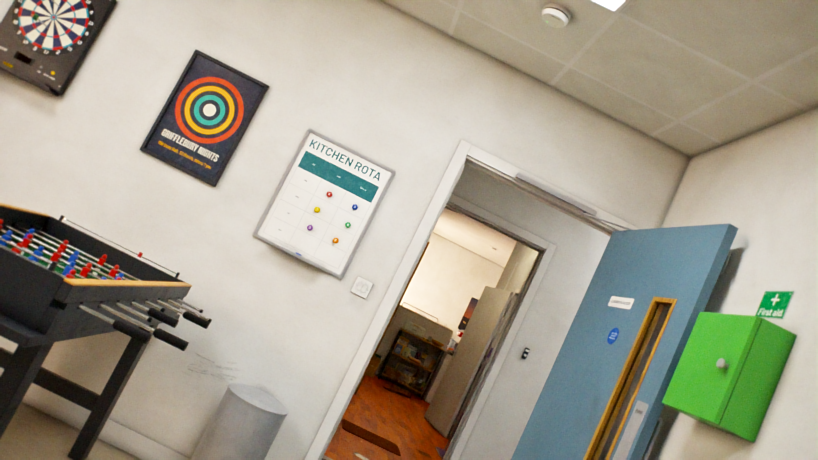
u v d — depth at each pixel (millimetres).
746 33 2276
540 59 3190
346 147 3300
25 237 2580
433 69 3392
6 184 3168
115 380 2788
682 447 2286
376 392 8948
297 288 3222
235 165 3262
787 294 2127
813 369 1859
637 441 2360
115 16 3295
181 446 3103
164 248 3193
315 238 3246
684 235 2721
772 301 2186
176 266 3188
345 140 3318
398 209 3301
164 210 3212
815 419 1764
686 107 2966
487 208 4785
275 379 3168
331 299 3229
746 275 2415
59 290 1765
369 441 5767
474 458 4590
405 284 3312
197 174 3226
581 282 4781
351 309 3231
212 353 3158
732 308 2400
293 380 3174
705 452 2150
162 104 3266
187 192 3230
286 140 3295
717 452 2091
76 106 3233
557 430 2919
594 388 2800
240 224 3233
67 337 1903
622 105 3246
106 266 3066
